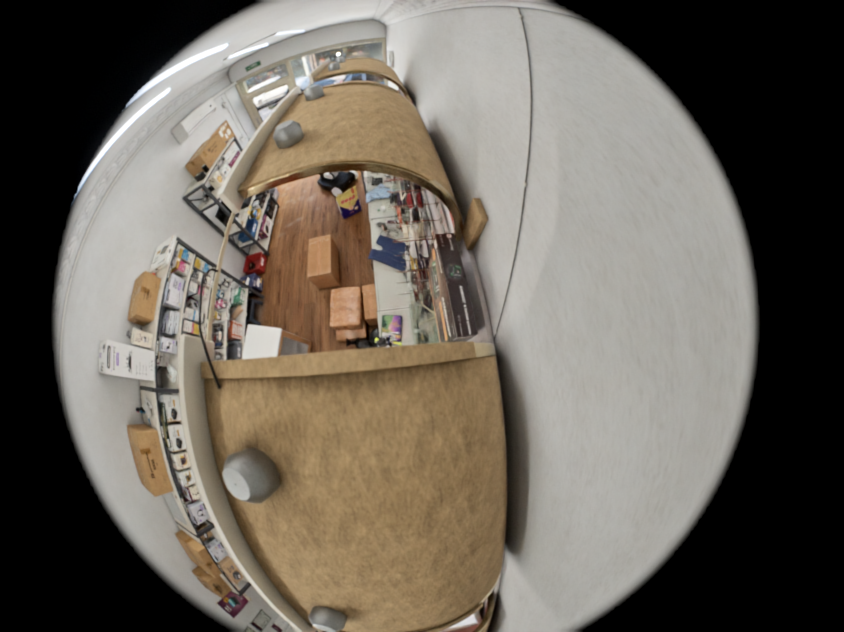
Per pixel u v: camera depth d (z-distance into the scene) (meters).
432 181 0.463
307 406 0.260
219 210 1.983
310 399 0.263
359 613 0.139
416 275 1.106
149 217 0.901
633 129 0.066
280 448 0.239
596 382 0.232
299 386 0.266
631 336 0.167
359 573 0.188
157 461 0.630
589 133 0.135
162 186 0.945
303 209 3.305
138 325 0.924
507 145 0.334
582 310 0.260
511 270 0.462
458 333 0.581
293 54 1.125
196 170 1.321
